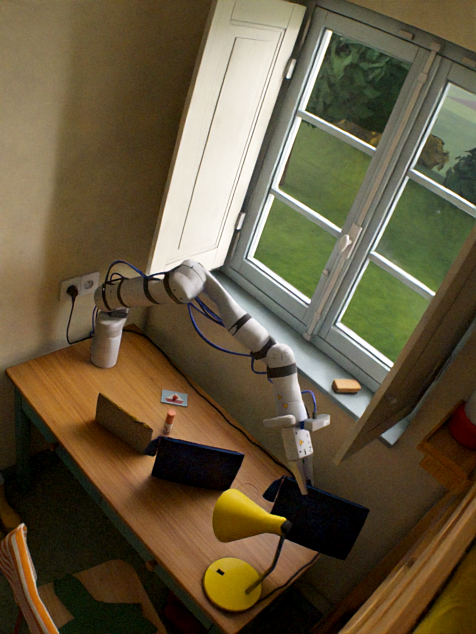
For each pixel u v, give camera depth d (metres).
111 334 1.776
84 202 1.601
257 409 1.924
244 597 1.330
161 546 1.405
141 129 1.578
